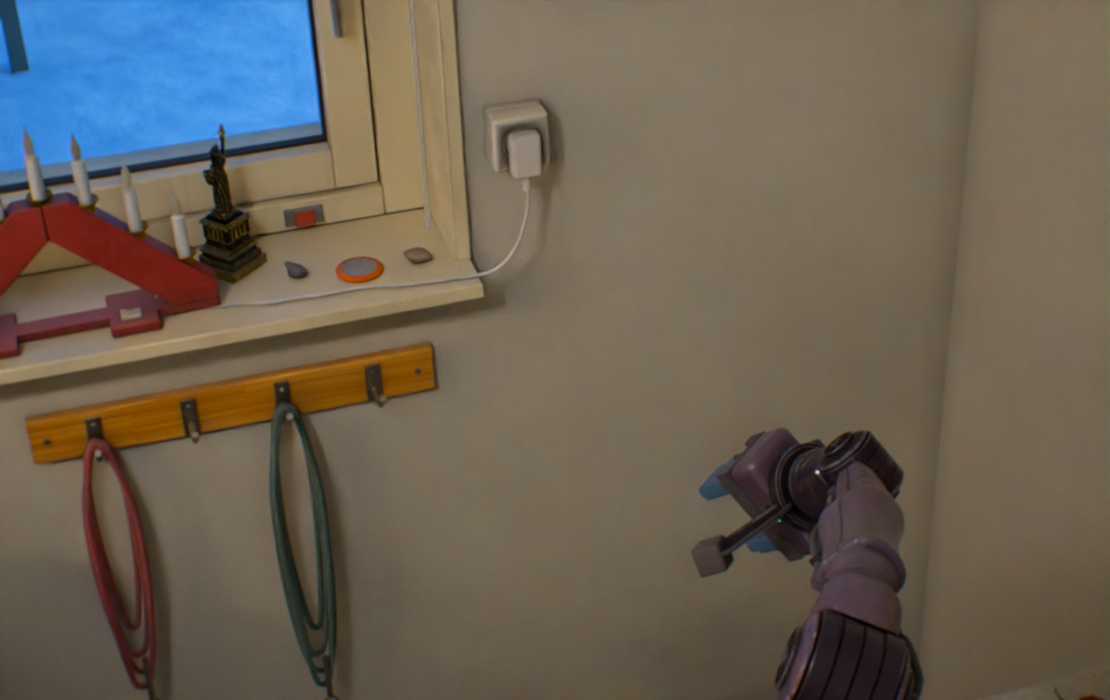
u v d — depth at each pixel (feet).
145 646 7.529
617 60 6.959
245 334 6.832
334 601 7.666
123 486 7.113
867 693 3.599
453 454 7.678
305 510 7.611
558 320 7.484
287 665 8.003
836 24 7.146
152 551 7.502
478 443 7.685
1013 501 7.795
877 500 4.197
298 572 7.763
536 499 7.922
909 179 7.616
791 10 7.059
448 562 7.962
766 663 8.822
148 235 6.775
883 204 7.644
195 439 7.015
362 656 8.095
